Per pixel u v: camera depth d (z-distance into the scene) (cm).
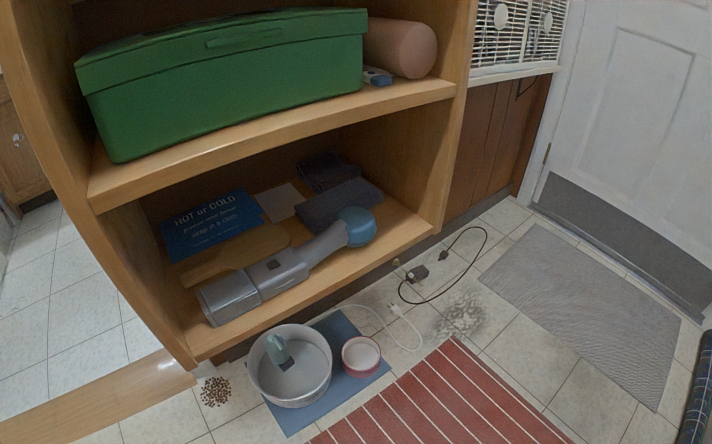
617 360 69.2
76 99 21.1
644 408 56.8
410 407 66.9
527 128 113.9
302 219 47.6
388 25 31.5
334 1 44.0
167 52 18.1
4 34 9.2
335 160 58.3
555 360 73.2
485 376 71.6
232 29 20.0
